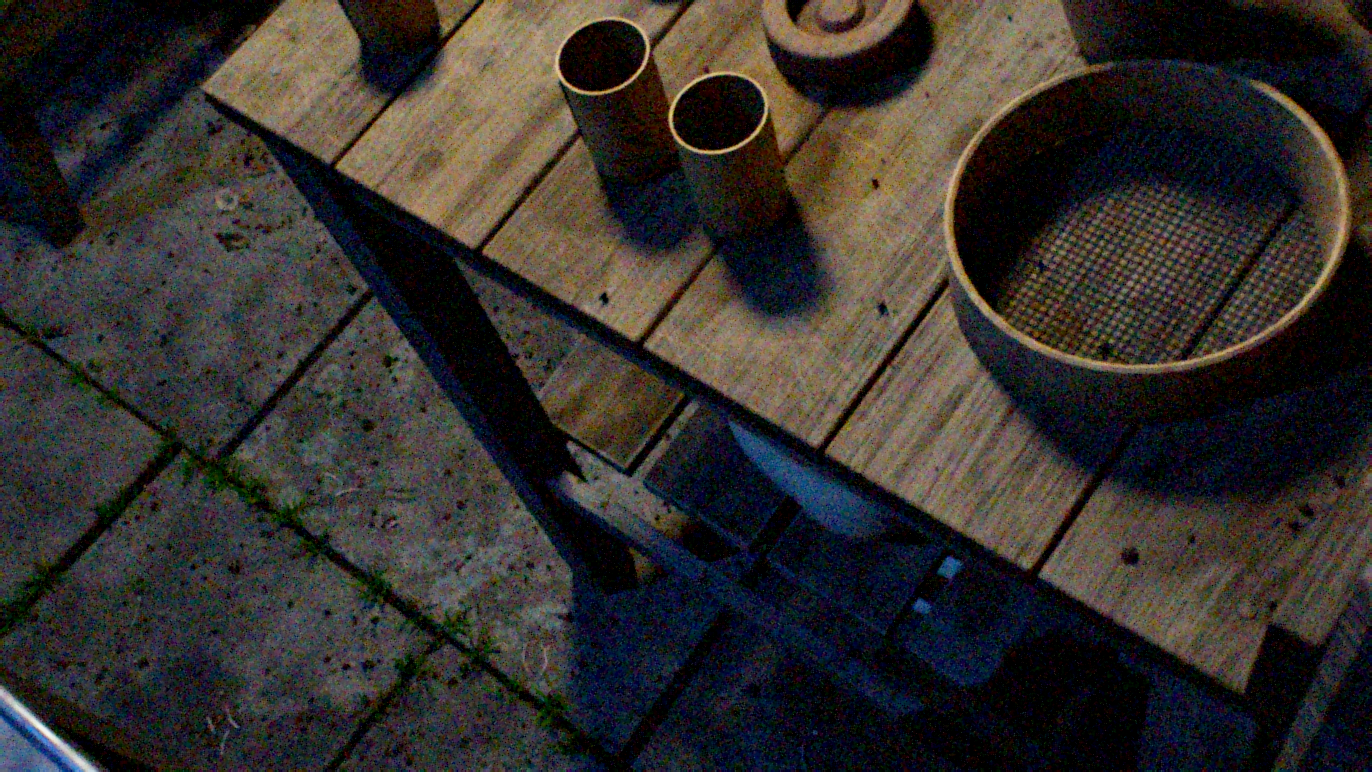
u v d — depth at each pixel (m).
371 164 0.876
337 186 0.976
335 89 0.909
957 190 0.727
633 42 0.798
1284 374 0.702
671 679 1.541
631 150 0.806
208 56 2.090
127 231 1.973
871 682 1.209
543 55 0.888
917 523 0.725
